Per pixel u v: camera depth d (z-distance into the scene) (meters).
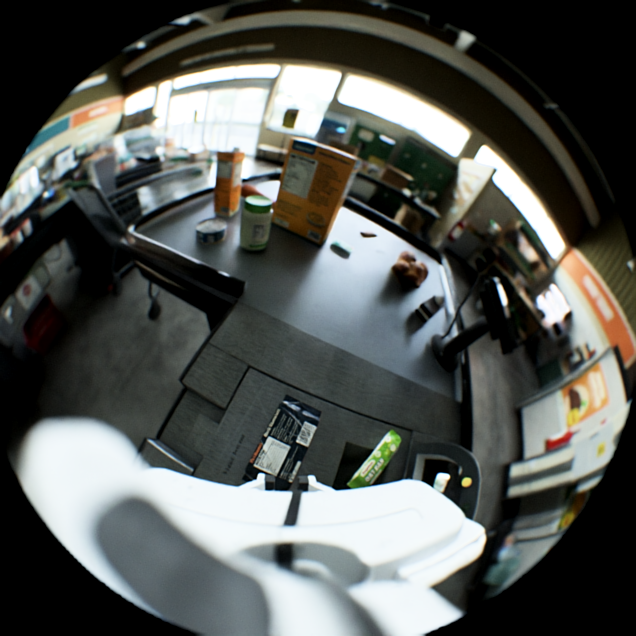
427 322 0.540
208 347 0.308
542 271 3.019
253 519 0.065
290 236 0.580
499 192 2.551
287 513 0.065
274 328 0.368
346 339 0.414
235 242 0.495
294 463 0.236
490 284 0.306
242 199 0.663
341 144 1.821
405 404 0.351
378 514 0.070
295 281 0.469
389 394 0.355
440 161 2.587
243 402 0.277
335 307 0.457
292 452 0.244
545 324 2.639
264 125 3.328
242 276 0.431
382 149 2.710
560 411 0.849
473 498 0.147
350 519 0.069
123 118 2.455
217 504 0.071
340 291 0.495
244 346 0.330
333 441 0.279
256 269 0.456
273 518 0.068
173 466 0.187
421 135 2.550
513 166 1.839
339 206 0.490
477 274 3.951
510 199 2.479
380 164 2.839
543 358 2.709
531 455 0.985
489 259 3.554
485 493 0.910
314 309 0.435
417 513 0.065
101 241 0.806
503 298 0.304
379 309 0.501
